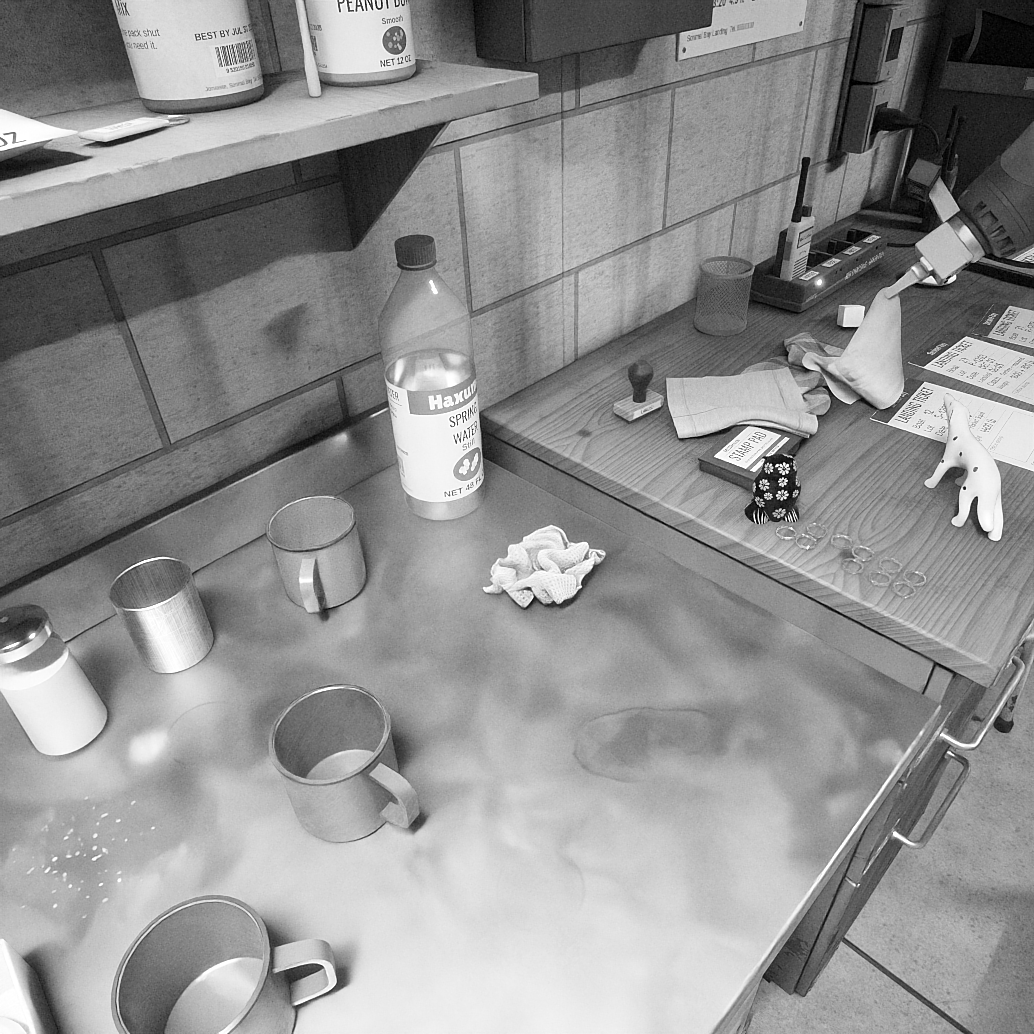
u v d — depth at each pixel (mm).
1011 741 1644
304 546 826
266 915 548
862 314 1209
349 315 867
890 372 1019
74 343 675
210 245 725
